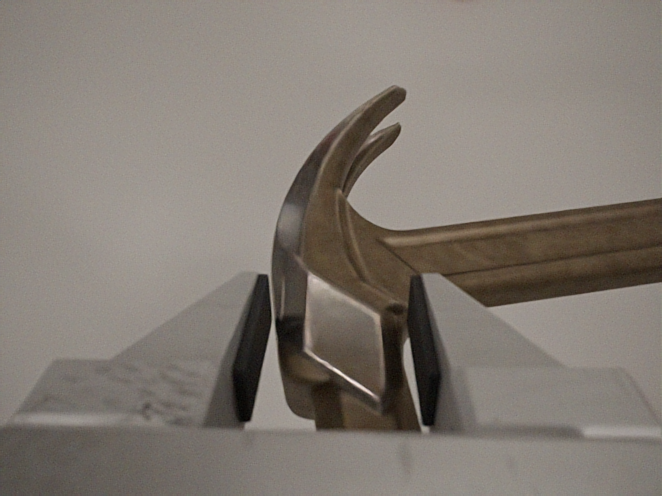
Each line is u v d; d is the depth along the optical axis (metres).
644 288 0.488
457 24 0.548
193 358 0.070
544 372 0.062
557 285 0.116
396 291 0.109
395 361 0.095
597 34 0.569
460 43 0.541
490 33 0.550
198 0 0.514
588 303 0.476
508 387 0.060
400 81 0.518
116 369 0.063
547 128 0.525
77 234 0.433
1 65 0.467
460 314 0.082
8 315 0.408
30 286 0.416
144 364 0.064
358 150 0.143
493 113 0.522
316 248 0.112
